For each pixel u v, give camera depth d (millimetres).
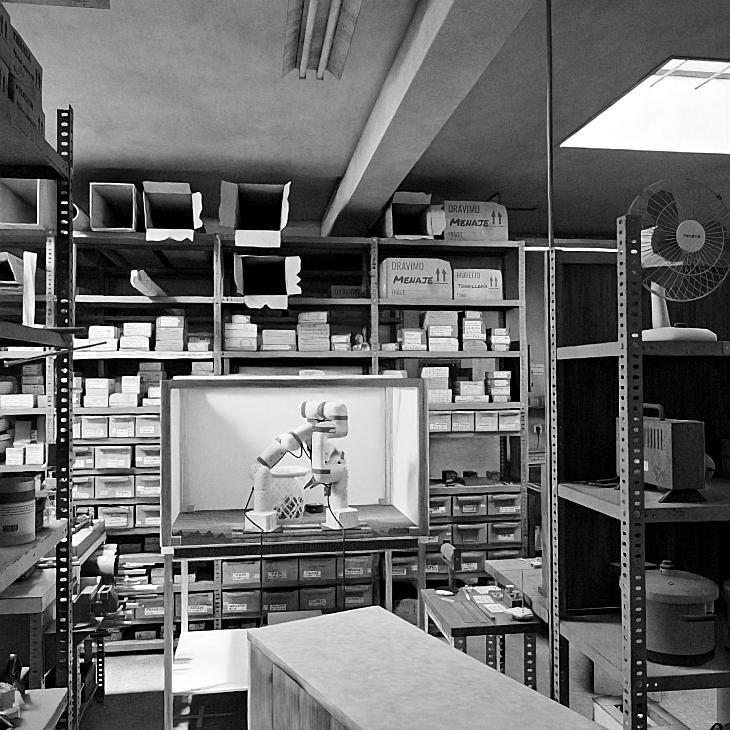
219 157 4191
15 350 4122
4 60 1458
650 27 2655
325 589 4314
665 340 1842
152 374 5603
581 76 3086
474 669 1721
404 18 2578
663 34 2710
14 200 4567
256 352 4317
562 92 3259
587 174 4587
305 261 6152
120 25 2618
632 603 1702
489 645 2582
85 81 3109
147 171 4692
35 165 1798
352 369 5999
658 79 3997
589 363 2216
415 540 3286
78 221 4013
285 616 3669
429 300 4481
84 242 4532
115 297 4202
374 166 3635
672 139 4101
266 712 1857
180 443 3950
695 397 2266
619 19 2594
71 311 1808
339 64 2796
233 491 4028
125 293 5927
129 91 3220
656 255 1898
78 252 4915
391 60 2919
